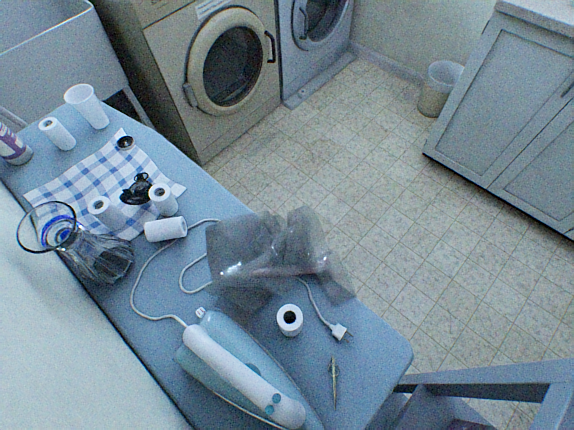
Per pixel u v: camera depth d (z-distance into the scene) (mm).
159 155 798
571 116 1163
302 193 1793
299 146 1957
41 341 365
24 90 1169
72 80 1271
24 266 493
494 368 386
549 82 1145
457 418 547
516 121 1317
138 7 1103
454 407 555
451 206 1721
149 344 584
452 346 1389
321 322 593
